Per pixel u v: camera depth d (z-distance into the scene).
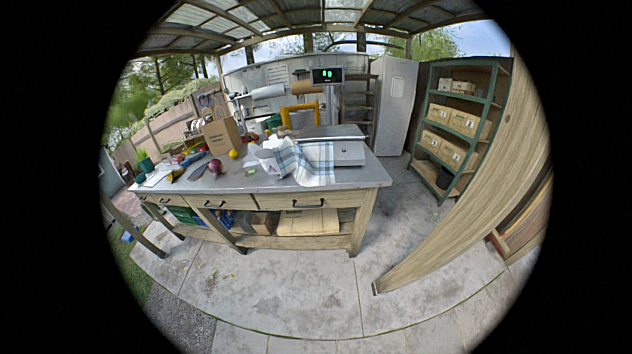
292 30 1.532
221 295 0.667
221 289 0.707
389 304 0.641
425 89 1.694
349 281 0.817
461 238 0.193
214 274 0.798
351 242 0.845
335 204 0.537
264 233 0.904
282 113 1.115
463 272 0.654
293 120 1.952
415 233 1.073
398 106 1.779
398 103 1.751
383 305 0.644
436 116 1.243
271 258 0.983
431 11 0.711
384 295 0.699
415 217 1.224
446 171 1.371
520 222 0.417
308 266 0.931
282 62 1.853
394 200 1.461
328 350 0.439
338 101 2.316
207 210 0.662
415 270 0.340
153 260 0.693
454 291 0.568
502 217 0.126
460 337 0.274
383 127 1.996
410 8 0.771
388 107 1.798
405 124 1.951
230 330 0.467
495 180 0.127
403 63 1.388
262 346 0.427
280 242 0.903
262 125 2.056
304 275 0.871
